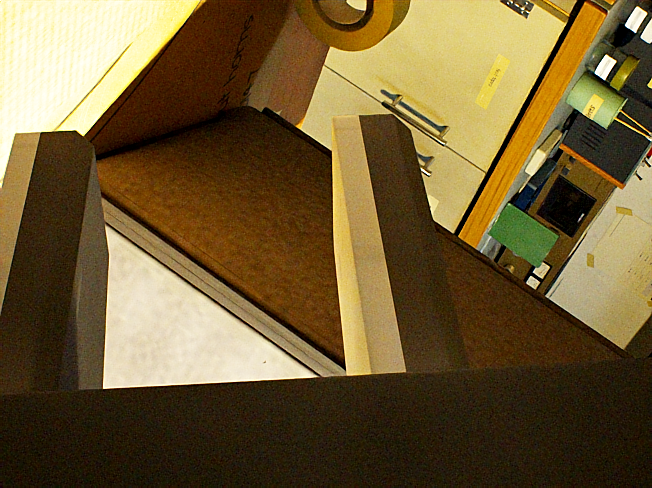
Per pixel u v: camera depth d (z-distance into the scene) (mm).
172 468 101
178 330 578
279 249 597
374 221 146
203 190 608
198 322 574
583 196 2761
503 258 3004
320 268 602
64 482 100
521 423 104
